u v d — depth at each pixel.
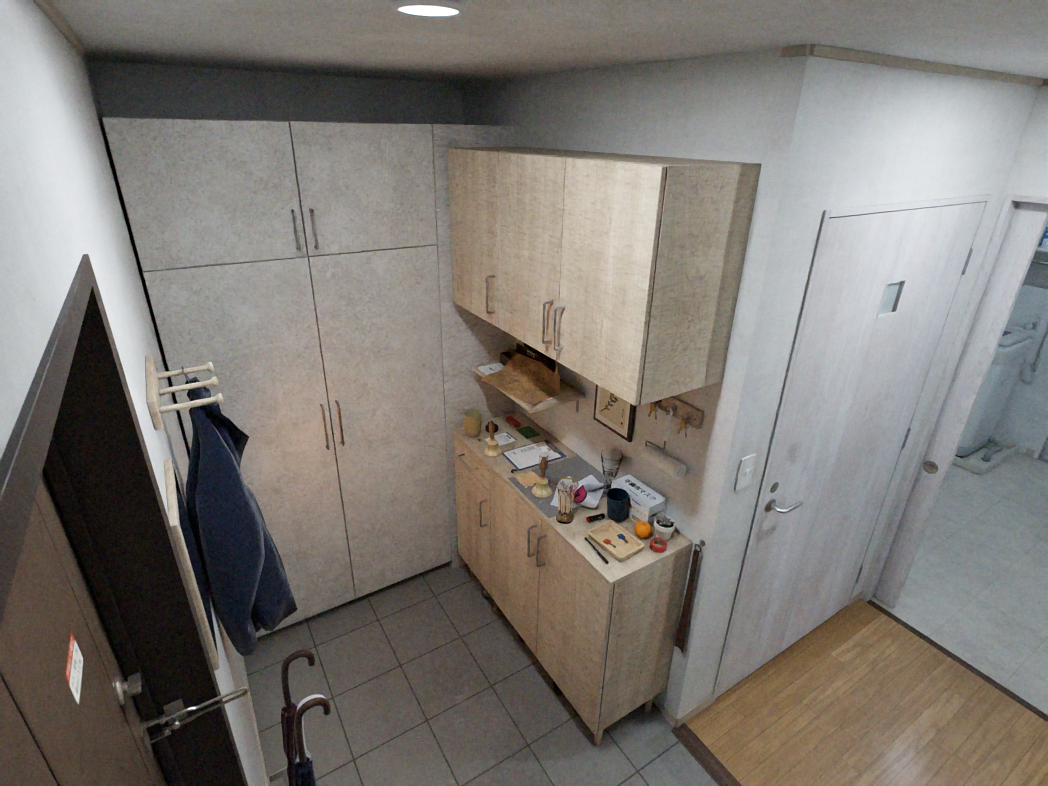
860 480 2.371
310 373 2.258
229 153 1.846
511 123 2.392
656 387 1.556
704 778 2.105
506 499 2.323
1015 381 4.258
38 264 0.480
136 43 1.503
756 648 2.429
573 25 1.114
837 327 1.810
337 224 2.107
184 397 2.041
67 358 0.472
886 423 2.300
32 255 0.466
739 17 1.004
